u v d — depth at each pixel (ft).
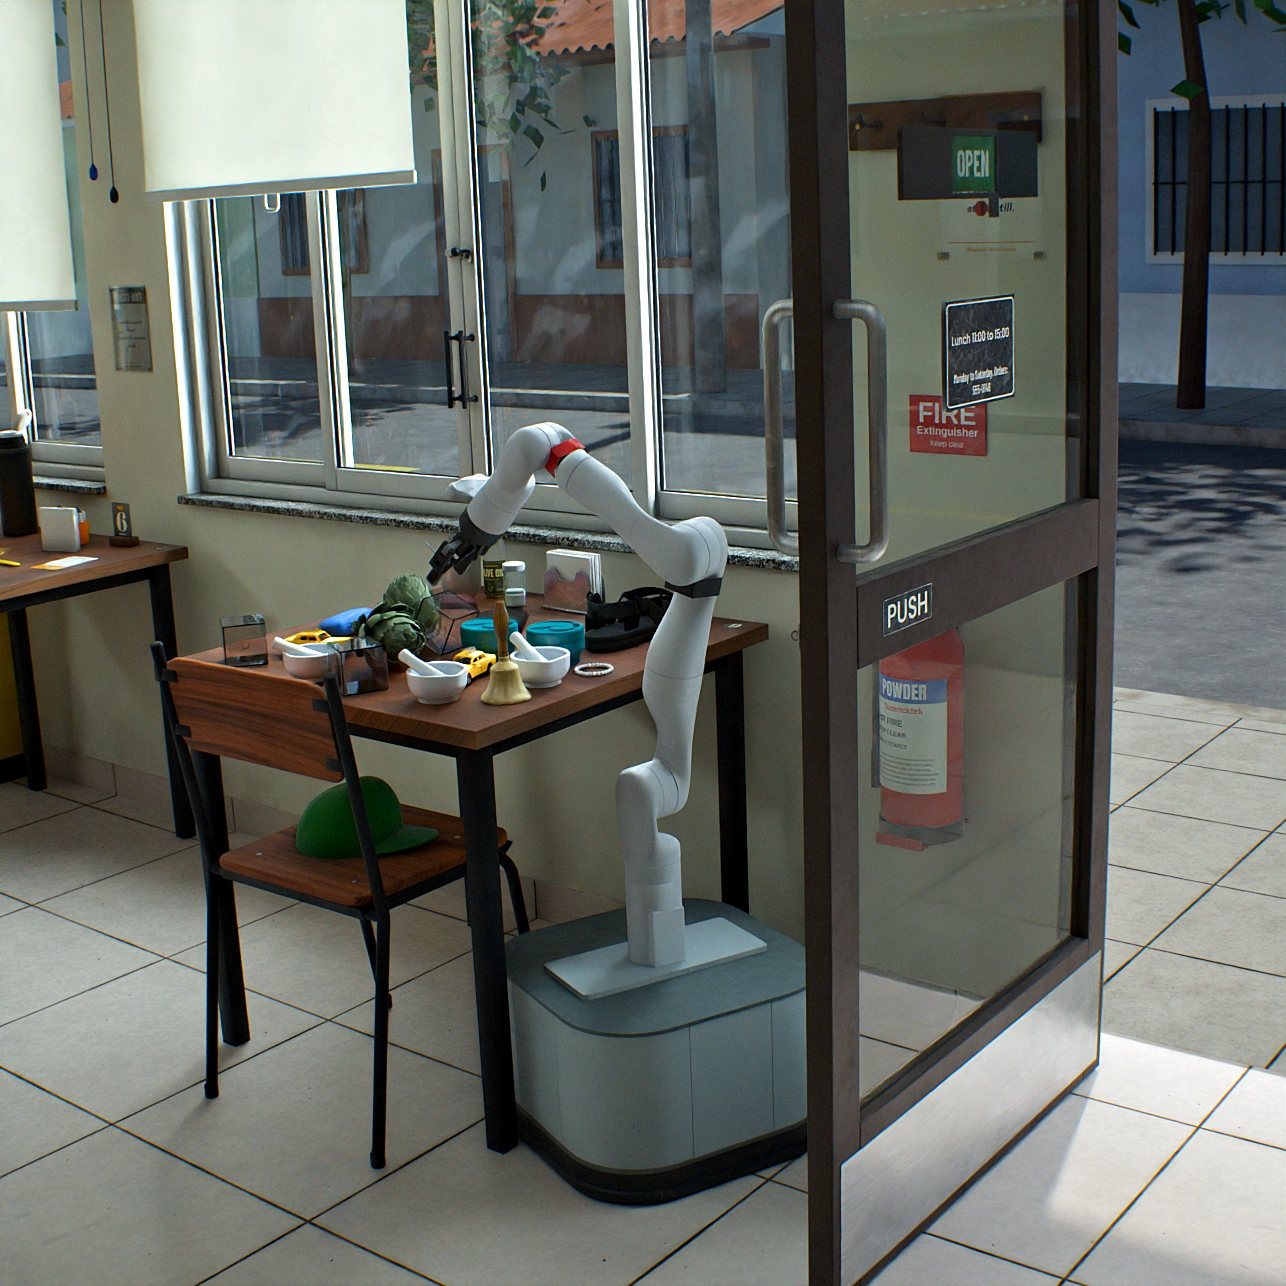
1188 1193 8.797
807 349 7.006
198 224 14.081
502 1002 9.393
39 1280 8.404
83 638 15.807
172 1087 10.399
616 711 11.964
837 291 7.009
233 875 9.954
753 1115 9.194
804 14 6.703
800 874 11.266
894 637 7.659
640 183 11.212
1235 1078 9.949
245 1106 10.152
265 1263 8.547
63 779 16.446
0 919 13.069
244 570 14.151
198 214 14.069
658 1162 8.959
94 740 16.026
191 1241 8.750
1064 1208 8.744
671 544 8.702
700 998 9.136
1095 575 9.338
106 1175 9.400
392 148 12.027
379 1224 8.882
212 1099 10.243
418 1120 9.943
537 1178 9.285
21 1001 11.630
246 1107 10.140
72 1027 11.228
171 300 14.078
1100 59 8.746
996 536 8.338
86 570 13.530
